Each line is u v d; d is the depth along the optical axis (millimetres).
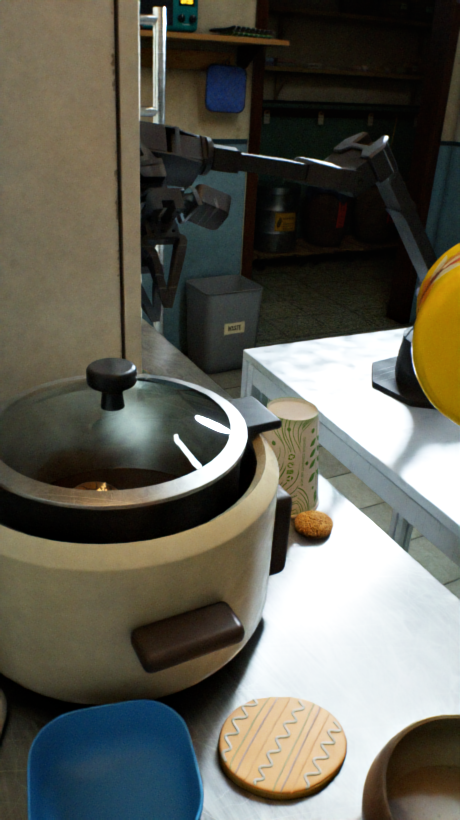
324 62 4768
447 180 3554
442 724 426
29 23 530
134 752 432
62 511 410
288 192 4621
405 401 1030
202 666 461
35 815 371
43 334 653
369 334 1307
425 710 480
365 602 580
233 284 3219
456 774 428
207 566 419
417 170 3528
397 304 3867
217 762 438
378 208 5041
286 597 582
